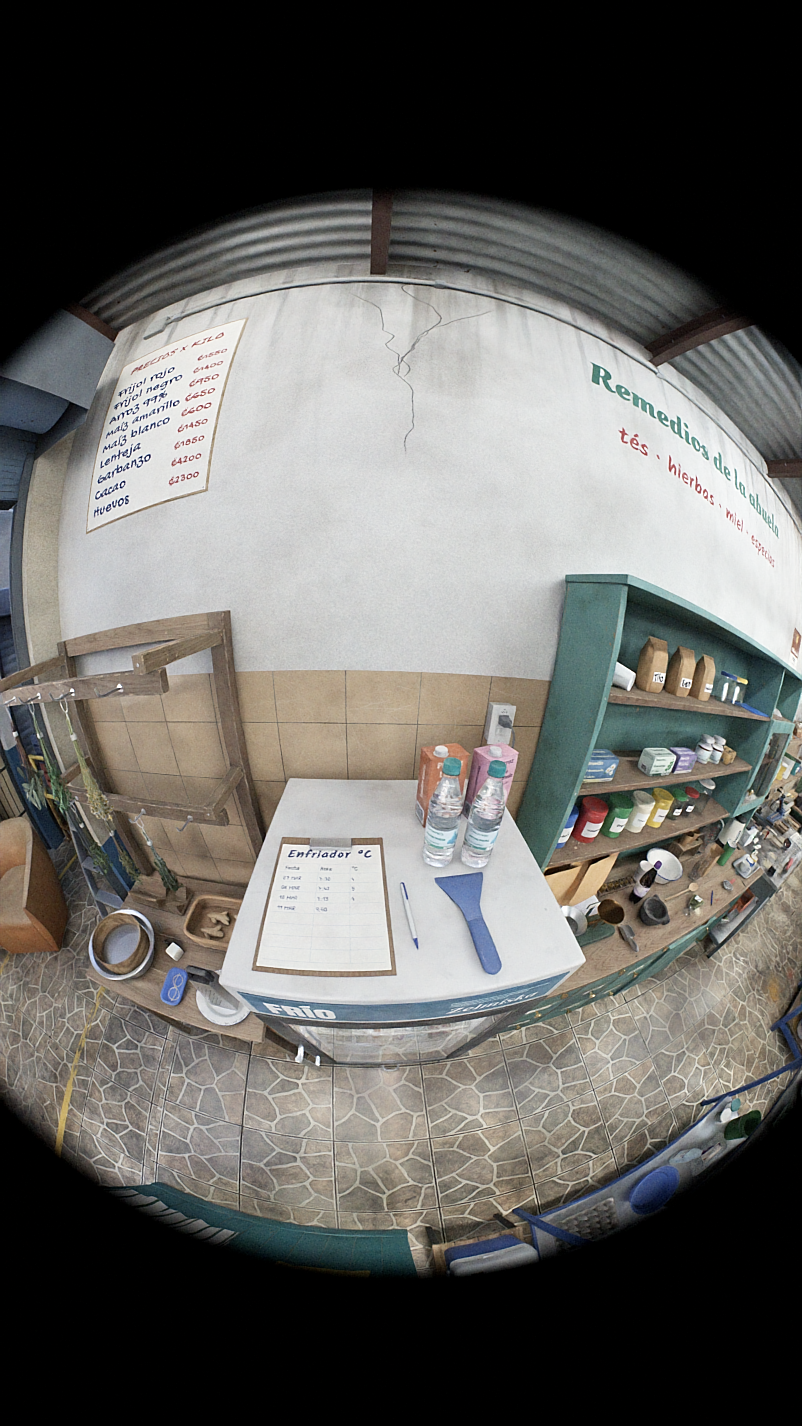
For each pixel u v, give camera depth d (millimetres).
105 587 582
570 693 720
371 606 717
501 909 480
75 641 582
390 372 428
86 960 935
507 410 489
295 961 367
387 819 710
